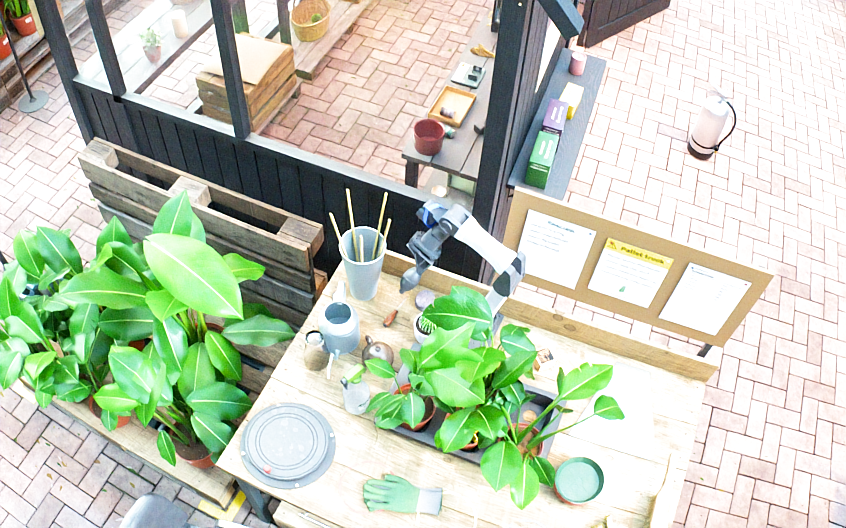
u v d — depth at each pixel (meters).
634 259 1.920
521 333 2.002
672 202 3.745
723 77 4.549
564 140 2.806
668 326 2.049
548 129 2.688
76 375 2.444
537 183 2.610
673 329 2.048
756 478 2.546
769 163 3.942
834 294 3.212
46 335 2.732
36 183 3.936
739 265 1.743
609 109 4.308
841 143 4.058
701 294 1.884
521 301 2.271
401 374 2.164
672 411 2.060
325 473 1.980
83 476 2.683
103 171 2.925
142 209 2.990
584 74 3.109
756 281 1.749
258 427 2.055
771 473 2.549
